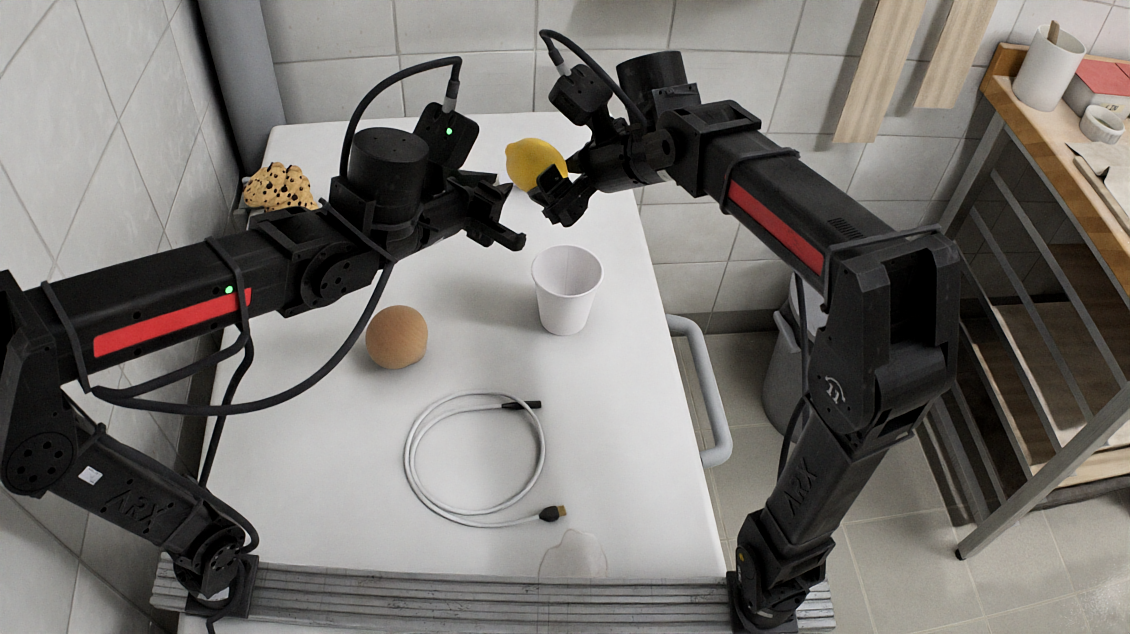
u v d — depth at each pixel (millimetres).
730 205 564
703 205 1709
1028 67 1336
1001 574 1673
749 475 1832
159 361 984
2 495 580
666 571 793
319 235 559
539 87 1415
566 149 1231
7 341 430
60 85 709
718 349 2075
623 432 901
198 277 479
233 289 502
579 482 856
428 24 1281
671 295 1951
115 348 442
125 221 888
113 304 429
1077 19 1362
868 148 1618
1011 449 1670
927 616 1608
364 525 807
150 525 553
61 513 684
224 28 1111
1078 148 1288
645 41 1358
